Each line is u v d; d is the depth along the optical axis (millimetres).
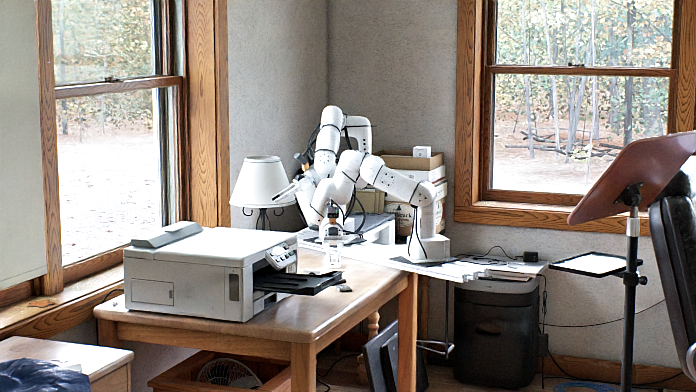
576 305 4968
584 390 4845
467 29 4937
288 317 3288
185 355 4089
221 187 4239
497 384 4854
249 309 3245
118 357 2886
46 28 3318
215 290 3233
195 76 4197
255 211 4578
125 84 3835
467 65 4962
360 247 4133
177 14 4178
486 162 5154
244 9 4370
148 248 3330
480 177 5158
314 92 5094
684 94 4736
